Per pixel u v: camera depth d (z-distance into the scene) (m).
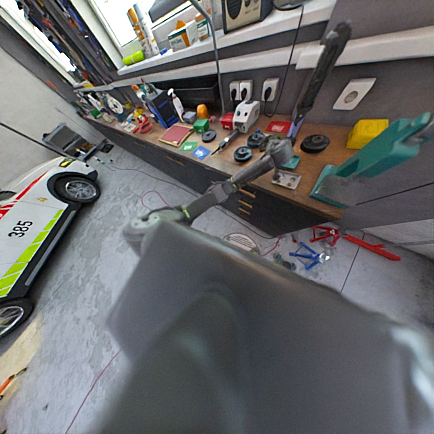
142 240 0.186
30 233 1.791
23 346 1.618
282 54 0.465
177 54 0.731
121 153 3.297
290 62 0.470
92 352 1.312
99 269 1.782
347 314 0.075
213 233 1.471
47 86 2.920
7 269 1.615
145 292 0.122
